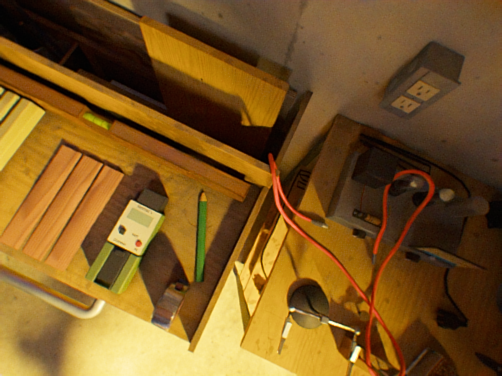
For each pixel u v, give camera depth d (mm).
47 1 716
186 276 467
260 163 403
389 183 462
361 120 590
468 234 563
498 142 475
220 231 491
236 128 612
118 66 695
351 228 530
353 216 497
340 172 564
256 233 1365
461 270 543
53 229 459
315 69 509
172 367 1192
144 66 680
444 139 529
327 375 473
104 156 500
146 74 680
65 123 506
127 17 570
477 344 513
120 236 443
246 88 469
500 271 551
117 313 1217
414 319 511
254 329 478
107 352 1179
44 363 1145
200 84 518
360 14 374
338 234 533
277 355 472
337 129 587
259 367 1228
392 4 343
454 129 493
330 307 500
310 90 573
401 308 513
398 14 351
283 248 516
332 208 517
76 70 773
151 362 1188
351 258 525
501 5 295
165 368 1188
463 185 582
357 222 496
